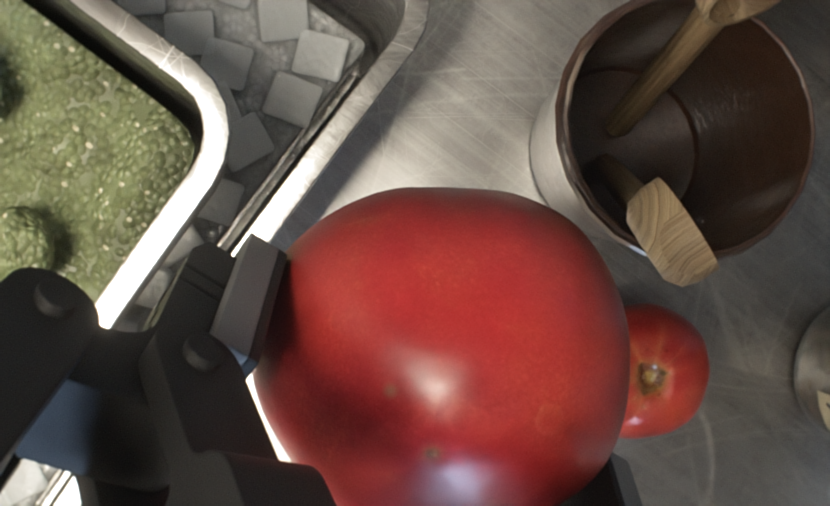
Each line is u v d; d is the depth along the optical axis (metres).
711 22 0.314
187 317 0.125
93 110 0.354
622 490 0.157
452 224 0.144
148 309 0.407
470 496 0.138
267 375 0.147
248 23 0.410
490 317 0.134
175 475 0.097
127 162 0.348
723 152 0.420
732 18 0.318
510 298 0.135
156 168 0.344
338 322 0.137
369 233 0.143
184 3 0.408
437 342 0.133
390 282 0.136
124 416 0.105
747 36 0.354
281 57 0.411
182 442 0.097
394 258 0.138
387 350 0.133
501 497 0.139
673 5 0.348
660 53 0.365
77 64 0.348
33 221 0.331
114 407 0.104
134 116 0.351
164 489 0.117
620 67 0.444
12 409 0.083
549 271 0.140
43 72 0.348
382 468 0.137
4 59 0.351
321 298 0.140
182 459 0.096
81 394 0.101
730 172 0.409
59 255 0.353
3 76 0.351
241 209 0.413
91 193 0.355
